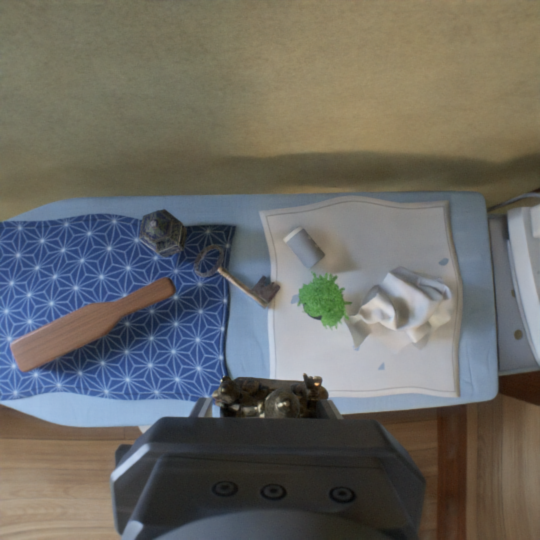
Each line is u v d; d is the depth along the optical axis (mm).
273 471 128
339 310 530
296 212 592
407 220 604
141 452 138
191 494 114
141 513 104
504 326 619
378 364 582
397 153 618
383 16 303
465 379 589
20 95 390
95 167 626
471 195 617
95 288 562
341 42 340
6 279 551
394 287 564
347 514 105
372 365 580
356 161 647
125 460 142
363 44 342
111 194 782
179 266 572
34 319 551
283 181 739
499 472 1357
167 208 580
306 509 107
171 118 473
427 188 827
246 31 321
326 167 671
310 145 572
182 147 562
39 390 542
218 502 111
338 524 80
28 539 1222
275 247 585
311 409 226
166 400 555
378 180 757
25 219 564
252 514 81
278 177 714
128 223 573
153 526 99
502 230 634
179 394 556
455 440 1357
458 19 302
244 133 523
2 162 571
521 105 451
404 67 379
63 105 423
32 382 542
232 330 571
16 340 510
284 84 408
